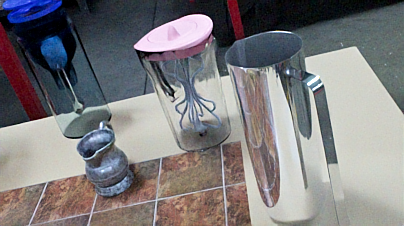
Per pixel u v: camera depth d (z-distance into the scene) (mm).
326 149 524
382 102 809
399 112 774
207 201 711
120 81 3138
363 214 615
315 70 959
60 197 816
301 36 3005
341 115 808
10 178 912
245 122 561
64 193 823
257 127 548
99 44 3852
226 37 3237
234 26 2832
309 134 561
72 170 879
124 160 776
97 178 759
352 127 773
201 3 4061
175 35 726
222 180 743
